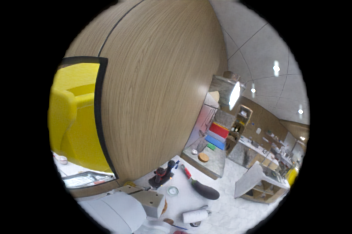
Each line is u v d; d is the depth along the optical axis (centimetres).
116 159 21.7
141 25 7.8
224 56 74.1
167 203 28.7
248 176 92.3
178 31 16.6
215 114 181.4
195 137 112.5
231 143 242.5
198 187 41.3
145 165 40.6
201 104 70.4
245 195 65.1
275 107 98.8
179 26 14.9
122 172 26.0
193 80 41.7
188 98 46.5
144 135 30.8
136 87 19.5
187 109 51.9
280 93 46.4
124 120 20.7
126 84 16.5
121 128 20.6
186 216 17.3
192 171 63.5
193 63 34.1
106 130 16.1
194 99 53.7
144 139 31.7
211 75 61.0
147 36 11.9
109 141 17.8
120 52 10.1
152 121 31.4
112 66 10.7
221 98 148.2
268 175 43.9
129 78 16.4
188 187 45.3
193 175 58.8
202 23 18.8
